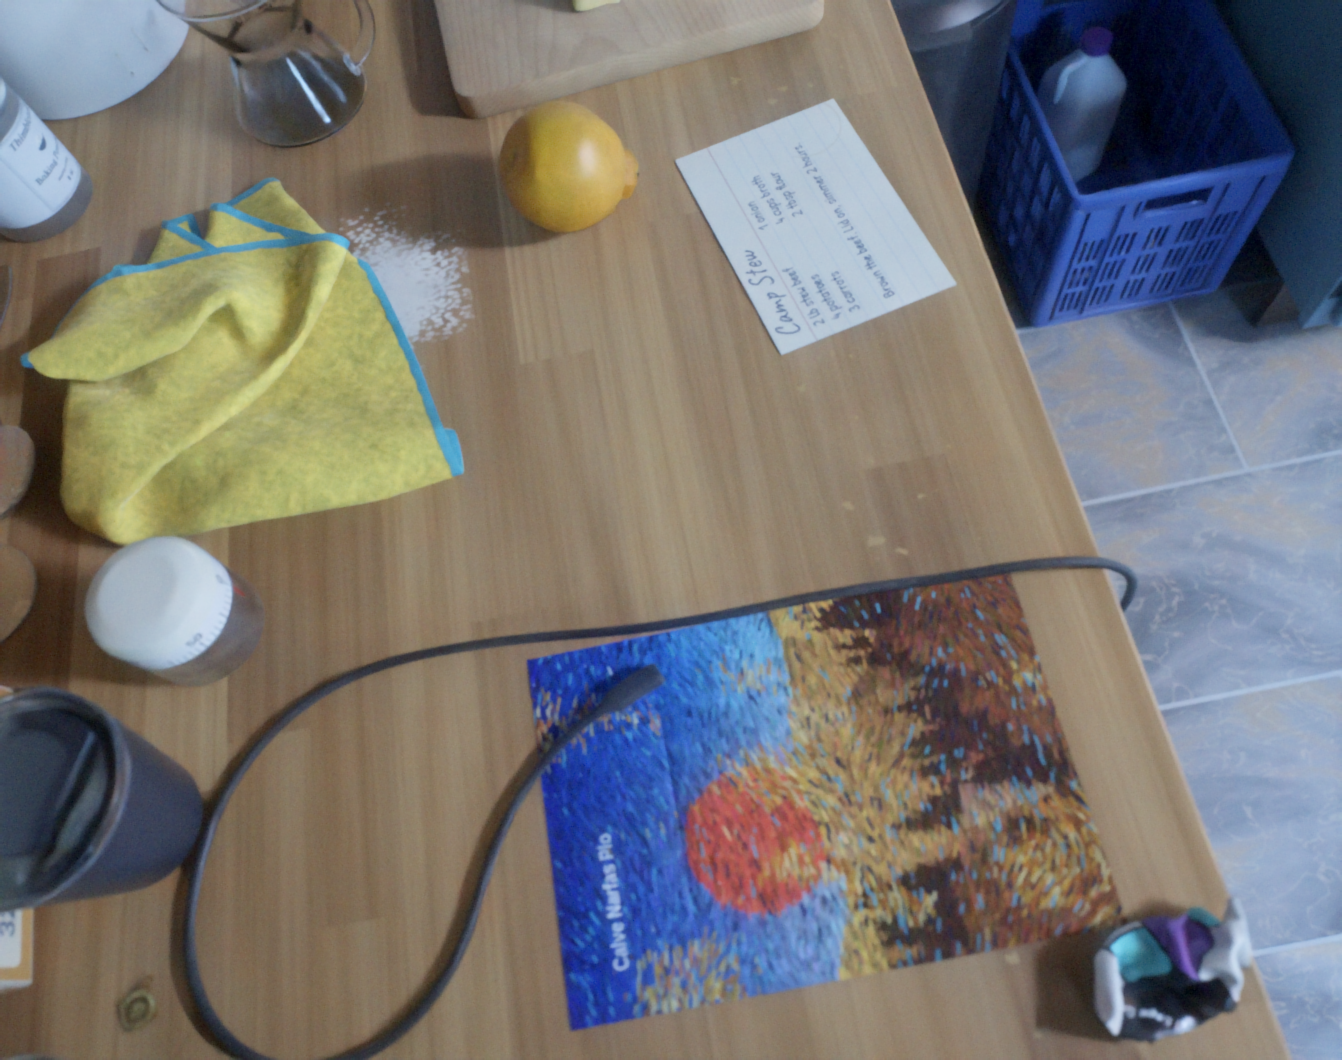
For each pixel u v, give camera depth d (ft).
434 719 1.645
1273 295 4.888
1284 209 4.661
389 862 1.563
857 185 1.974
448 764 1.613
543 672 1.655
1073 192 4.362
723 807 1.539
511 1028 1.451
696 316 1.899
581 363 1.885
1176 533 4.731
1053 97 5.071
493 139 2.132
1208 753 4.333
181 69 2.324
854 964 1.433
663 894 1.499
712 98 2.109
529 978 1.475
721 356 1.858
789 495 1.732
